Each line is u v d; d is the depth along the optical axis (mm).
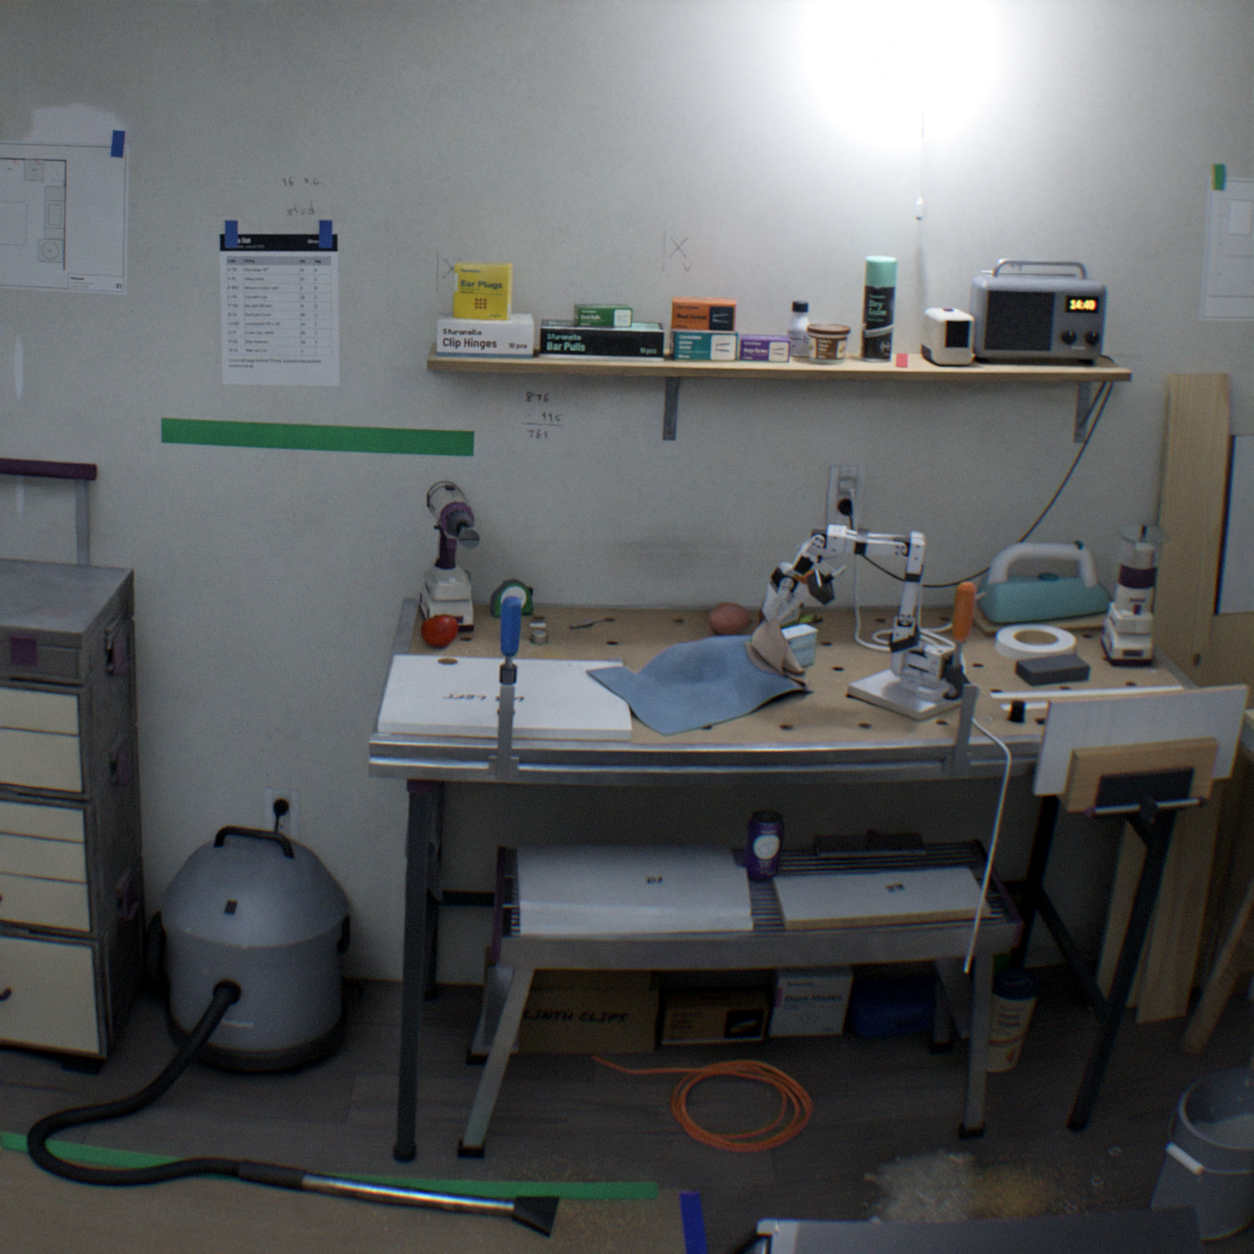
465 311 2862
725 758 2300
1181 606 2802
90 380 3055
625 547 2987
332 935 2745
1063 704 2202
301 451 3028
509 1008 2450
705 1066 2734
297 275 2996
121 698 2865
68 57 3000
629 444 2968
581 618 2915
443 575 2865
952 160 2860
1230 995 2710
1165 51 2797
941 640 2731
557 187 2937
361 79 2952
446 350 2836
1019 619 2744
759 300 2920
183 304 3023
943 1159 2338
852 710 2428
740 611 2796
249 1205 2320
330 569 3045
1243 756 2791
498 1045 2457
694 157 2907
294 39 2957
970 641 2716
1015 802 2960
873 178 2878
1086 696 2213
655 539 2980
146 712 3111
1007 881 2925
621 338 2813
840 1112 2541
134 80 2992
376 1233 2249
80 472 2958
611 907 2462
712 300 2837
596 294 2948
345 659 3060
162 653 3095
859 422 2922
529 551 3005
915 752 2271
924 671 2441
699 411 2950
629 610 2957
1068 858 2960
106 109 3002
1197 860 2723
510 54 2922
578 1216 2286
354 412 3011
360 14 2941
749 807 3013
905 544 2450
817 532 2501
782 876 2603
